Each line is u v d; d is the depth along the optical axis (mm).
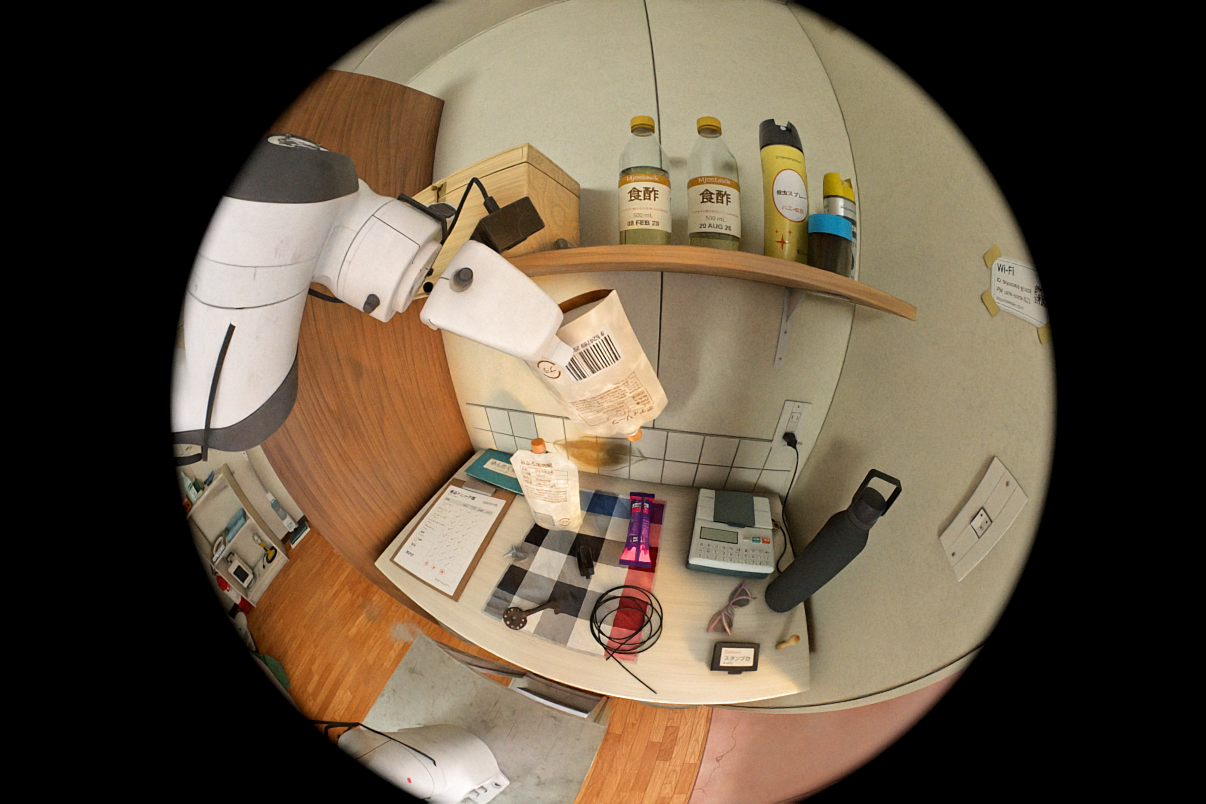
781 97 143
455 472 674
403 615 679
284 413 61
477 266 100
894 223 148
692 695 181
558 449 643
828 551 206
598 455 618
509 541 454
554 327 135
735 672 197
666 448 560
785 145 147
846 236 154
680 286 406
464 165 344
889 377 235
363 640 420
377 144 161
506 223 145
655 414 352
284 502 681
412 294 148
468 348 578
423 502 539
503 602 328
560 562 419
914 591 84
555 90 228
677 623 304
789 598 255
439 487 604
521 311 119
